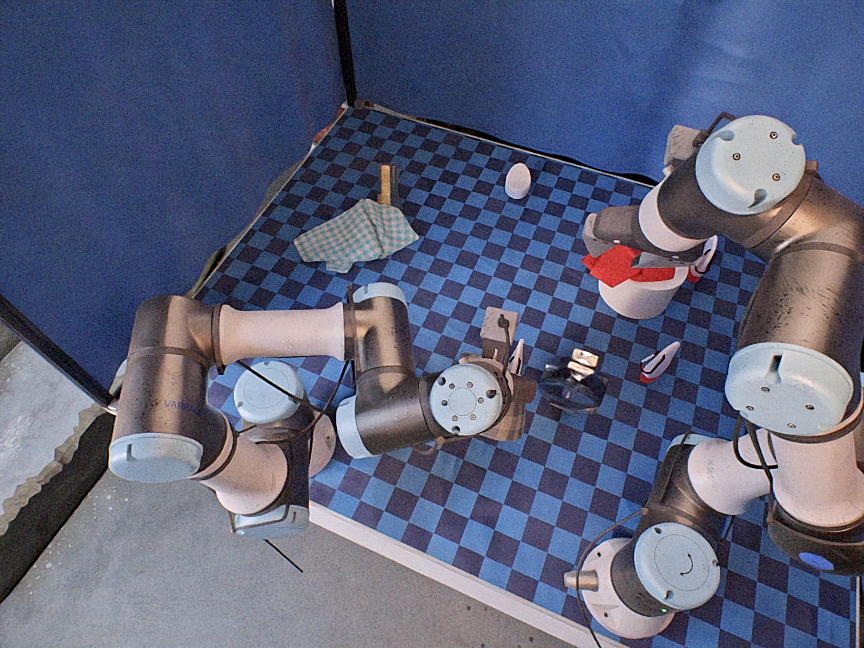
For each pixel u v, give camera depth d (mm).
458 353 1003
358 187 1235
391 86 1325
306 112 1245
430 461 893
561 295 1074
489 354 622
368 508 853
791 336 323
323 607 1471
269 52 1057
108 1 730
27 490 1445
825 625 767
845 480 393
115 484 1649
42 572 1517
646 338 1021
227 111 999
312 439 774
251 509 637
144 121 855
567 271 1106
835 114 980
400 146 1310
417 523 841
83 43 709
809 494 409
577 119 1206
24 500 1435
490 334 615
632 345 1012
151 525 1585
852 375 318
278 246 1140
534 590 790
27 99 676
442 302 1064
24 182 700
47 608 1469
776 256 386
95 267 845
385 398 524
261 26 1013
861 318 335
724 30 960
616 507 854
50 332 807
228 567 1525
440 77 1264
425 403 508
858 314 333
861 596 1352
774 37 930
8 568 1456
